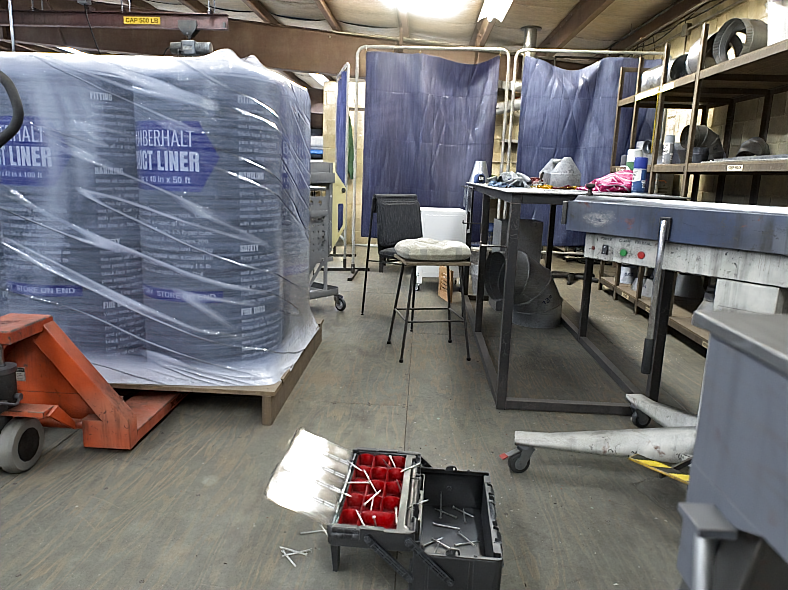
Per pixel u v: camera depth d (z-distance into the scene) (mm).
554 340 3726
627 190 2787
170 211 2257
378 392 2753
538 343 3648
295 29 8600
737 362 486
